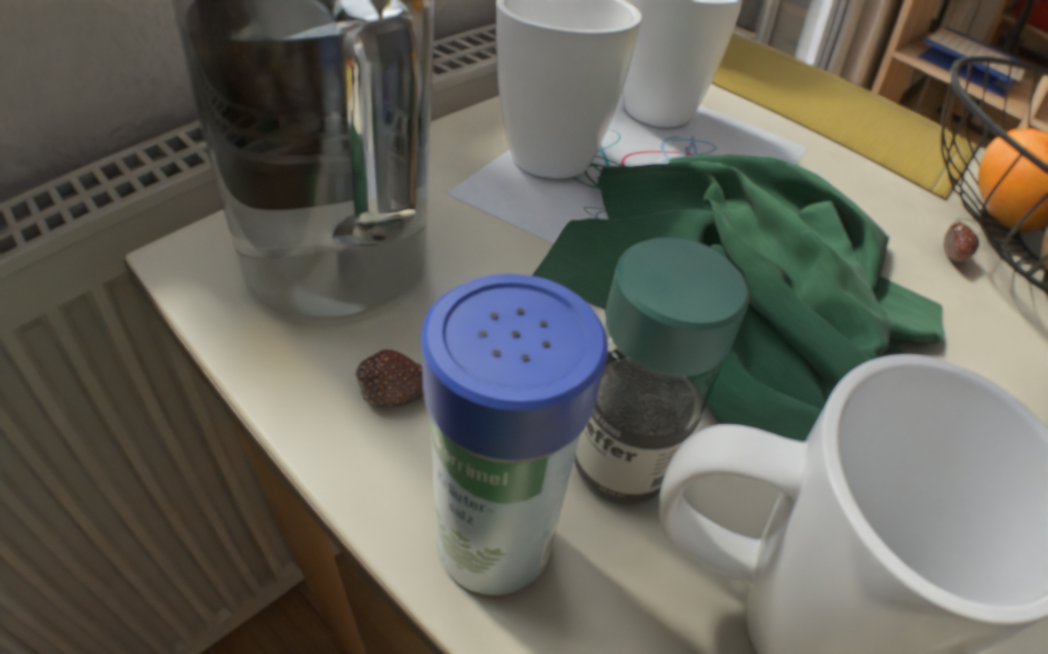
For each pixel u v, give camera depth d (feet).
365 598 3.100
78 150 1.400
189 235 1.190
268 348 1.008
